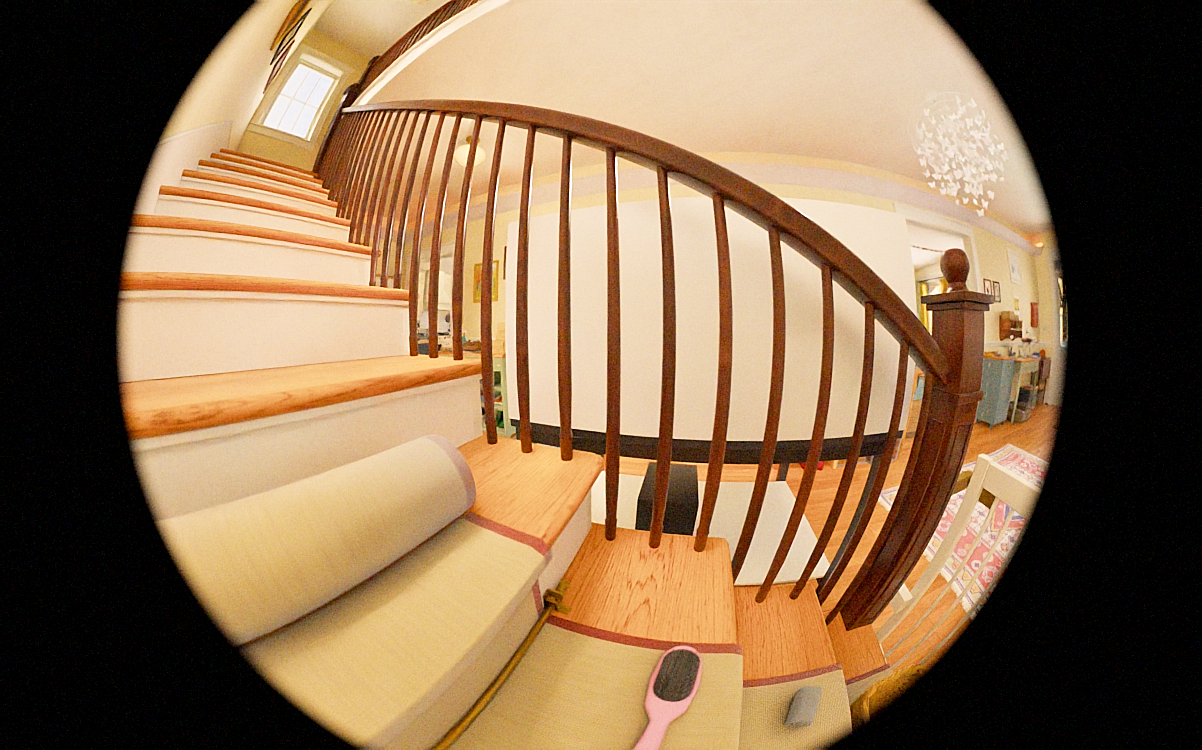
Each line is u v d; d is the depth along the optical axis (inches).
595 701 5.19
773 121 54.95
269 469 6.61
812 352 18.96
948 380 9.24
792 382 19.66
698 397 22.54
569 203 20.17
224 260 10.45
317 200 32.98
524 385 21.64
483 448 22.22
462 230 23.85
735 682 4.96
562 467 19.65
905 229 14.13
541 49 38.98
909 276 14.47
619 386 19.35
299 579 2.89
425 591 6.57
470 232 114.41
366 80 49.70
